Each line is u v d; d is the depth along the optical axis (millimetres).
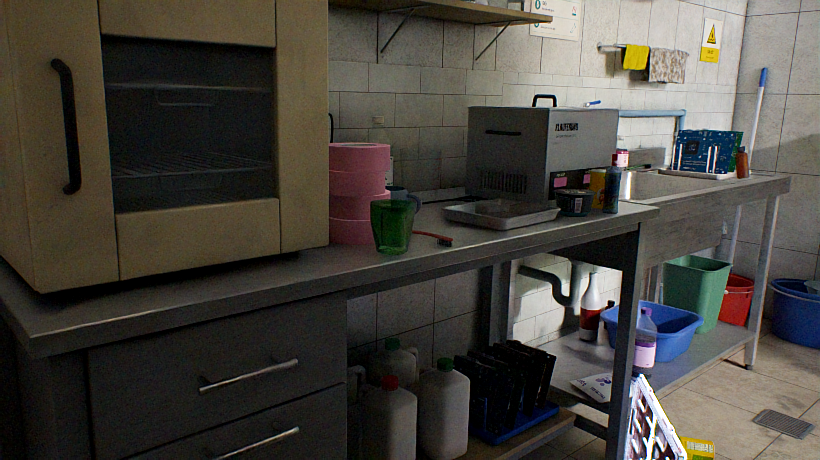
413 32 1837
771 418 2335
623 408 1865
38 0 764
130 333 825
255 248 1019
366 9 1713
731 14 3202
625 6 2551
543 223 1489
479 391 1886
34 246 811
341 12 1662
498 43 2087
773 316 3184
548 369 1987
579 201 1554
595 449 2102
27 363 1142
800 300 3018
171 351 882
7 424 1243
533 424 1900
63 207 821
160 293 913
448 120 1989
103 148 841
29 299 877
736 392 2541
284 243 1054
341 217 1241
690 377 2669
